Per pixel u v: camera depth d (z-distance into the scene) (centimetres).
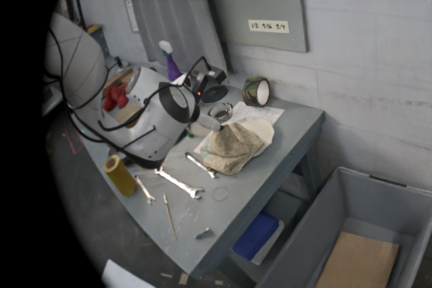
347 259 92.3
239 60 104.4
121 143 39.3
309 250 86.9
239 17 90.1
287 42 87.1
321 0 75.8
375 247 96.1
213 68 64.0
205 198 66.8
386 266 88.5
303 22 81.0
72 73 24.6
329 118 99.9
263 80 98.9
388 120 89.1
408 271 73.8
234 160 74.8
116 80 122.8
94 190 153.6
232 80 113.3
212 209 63.9
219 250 57.2
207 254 53.1
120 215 139.8
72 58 24.1
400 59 75.8
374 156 100.9
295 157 86.3
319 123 97.3
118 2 133.5
